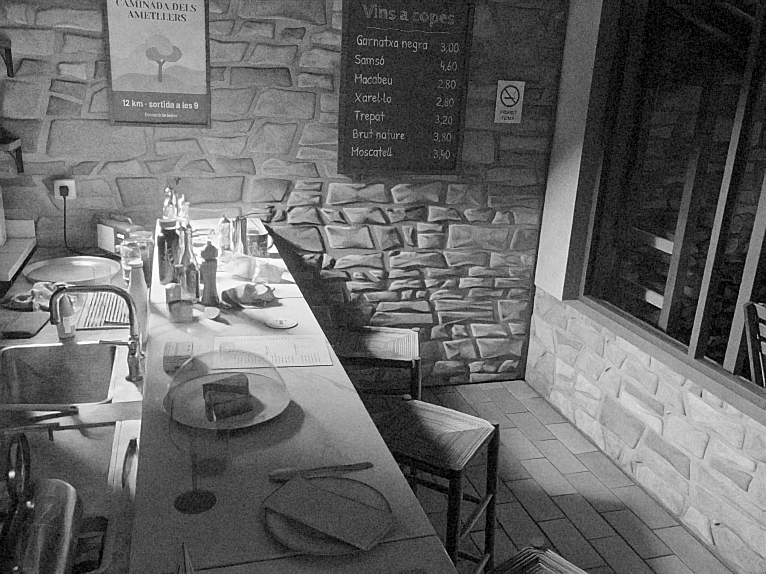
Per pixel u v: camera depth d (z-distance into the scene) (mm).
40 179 3078
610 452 3324
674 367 2890
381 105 3385
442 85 3441
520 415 3700
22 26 2883
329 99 3323
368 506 1157
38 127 3007
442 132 3516
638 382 3110
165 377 1638
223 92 3177
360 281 3664
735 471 2572
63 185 3061
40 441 1596
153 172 3198
